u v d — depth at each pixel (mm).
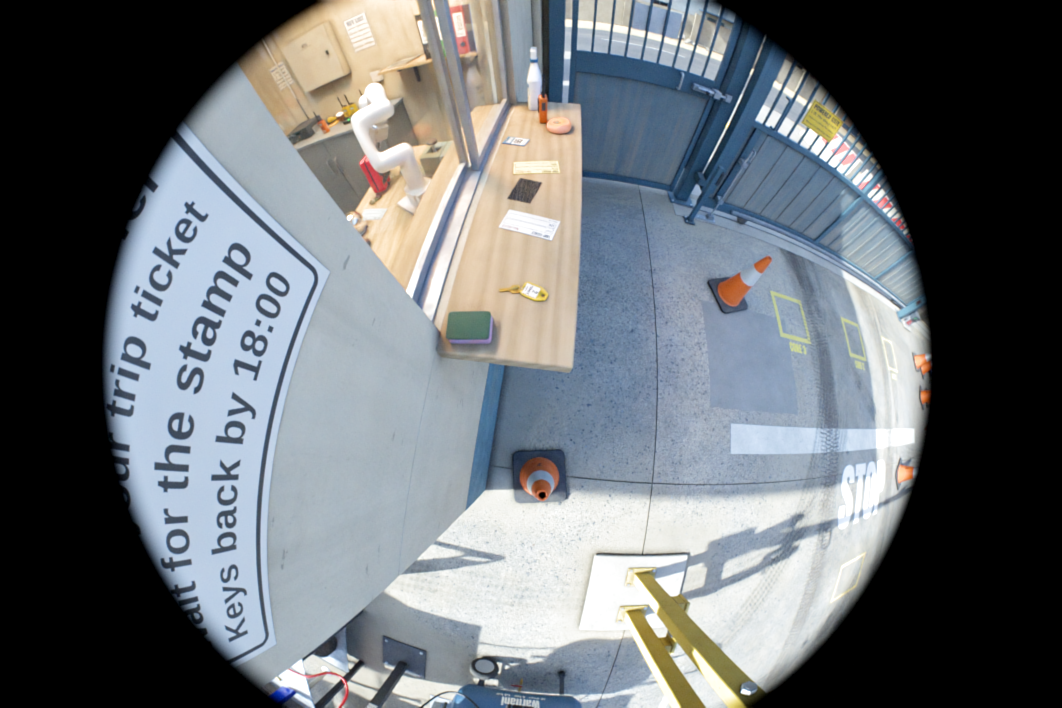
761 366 1473
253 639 93
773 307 1595
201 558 82
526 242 623
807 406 1348
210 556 91
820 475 1180
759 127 968
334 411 265
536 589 1206
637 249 1797
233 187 102
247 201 118
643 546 1242
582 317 1659
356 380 303
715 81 883
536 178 699
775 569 1039
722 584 1084
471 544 1306
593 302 1686
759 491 1237
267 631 114
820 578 898
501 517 1345
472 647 1095
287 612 152
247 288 140
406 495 461
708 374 1492
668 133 1418
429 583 1240
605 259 1782
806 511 1124
